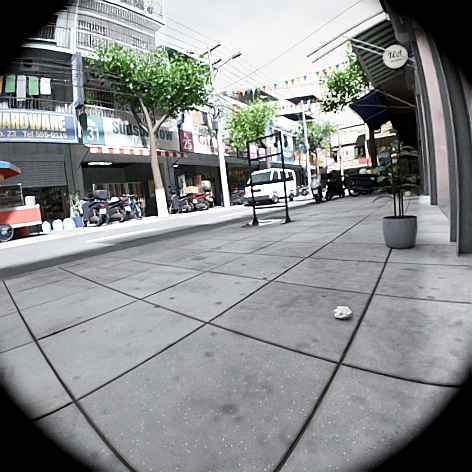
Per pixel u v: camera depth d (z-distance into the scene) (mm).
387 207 3601
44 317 874
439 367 413
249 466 298
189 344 635
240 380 482
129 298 1022
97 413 411
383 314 657
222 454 322
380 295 777
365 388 411
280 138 2954
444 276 834
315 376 465
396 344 518
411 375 415
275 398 423
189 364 551
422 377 402
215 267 1370
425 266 969
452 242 1261
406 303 694
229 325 715
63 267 1801
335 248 1487
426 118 3071
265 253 1565
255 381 475
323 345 563
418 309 647
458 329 513
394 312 657
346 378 445
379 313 666
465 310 584
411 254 1163
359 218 2722
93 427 380
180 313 838
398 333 557
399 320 612
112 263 1775
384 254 1231
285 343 594
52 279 1461
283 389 443
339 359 506
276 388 448
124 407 427
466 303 623
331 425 347
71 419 390
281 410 394
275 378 476
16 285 1377
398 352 489
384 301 732
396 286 827
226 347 605
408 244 1262
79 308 949
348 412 366
